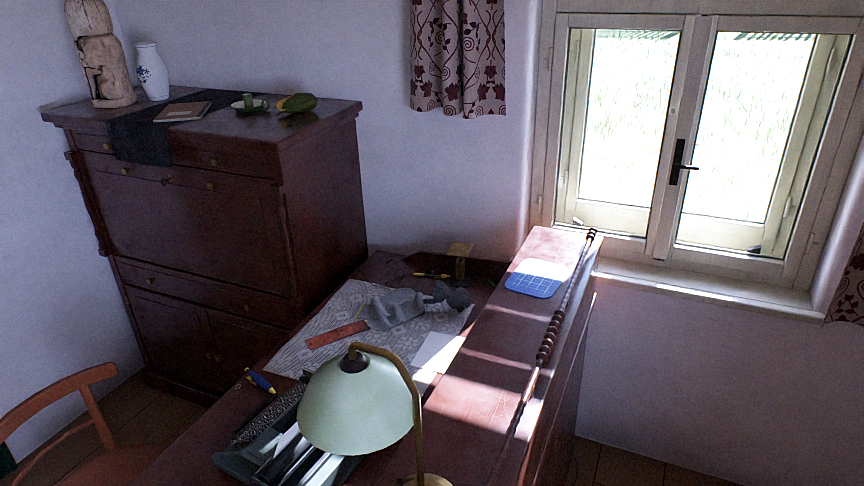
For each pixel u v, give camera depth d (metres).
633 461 2.150
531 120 1.833
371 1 1.813
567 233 1.744
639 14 1.602
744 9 1.500
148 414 2.457
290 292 1.932
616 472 2.109
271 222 1.818
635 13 1.625
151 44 2.012
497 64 1.648
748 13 1.501
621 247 1.934
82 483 1.601
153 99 2.088
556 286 1.477
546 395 1.135
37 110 2.091
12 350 2.154
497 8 1.581
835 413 1.779
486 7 1.591
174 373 2.502
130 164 1.985
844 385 1.727
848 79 1.463
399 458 1.006
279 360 1.581
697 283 1.815
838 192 1.599
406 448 1.025
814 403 1.793
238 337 2.170
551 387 1.210
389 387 0.813
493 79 1.677
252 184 1.778
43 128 2.122
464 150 1.912
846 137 1.532
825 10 1.431
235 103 1.947
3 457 2.168
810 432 1.843
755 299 1.725
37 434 2.303
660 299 1.855
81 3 1.859
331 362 0.845
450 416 1.090
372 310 1.769
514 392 1.142
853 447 1.804
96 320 2.464
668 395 2.006
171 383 2.511
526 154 1.850
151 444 1.718
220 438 1.337
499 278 1.913
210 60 2.198
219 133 1.694
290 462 1.134
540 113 1.856
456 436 1.046
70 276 2.319
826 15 1.458
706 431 2.007
